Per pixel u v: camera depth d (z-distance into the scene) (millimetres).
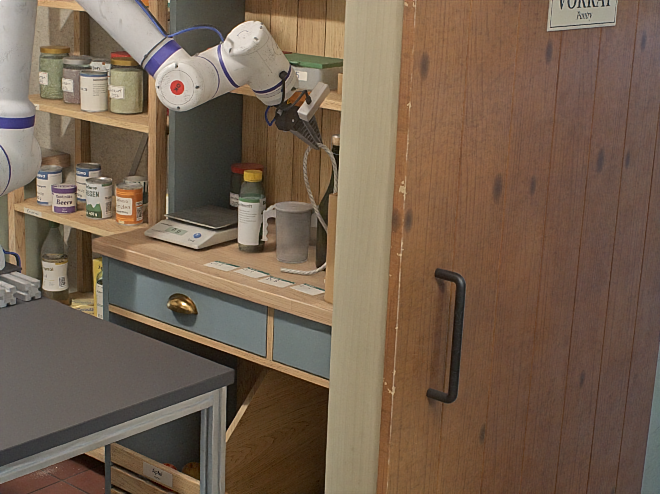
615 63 2211
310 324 2675
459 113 1840
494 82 1900
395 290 1814
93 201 3488
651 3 2278
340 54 3105
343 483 1982
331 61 2974
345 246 1887
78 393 2112
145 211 3619
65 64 3548
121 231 3387
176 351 2333
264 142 3330
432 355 1921
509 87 1938
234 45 2531
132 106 3350
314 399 3247
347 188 1863
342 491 1987
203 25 2492
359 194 1850
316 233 3056
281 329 2735
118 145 3749
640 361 2583
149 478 3143
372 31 1778
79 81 3468
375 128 1807
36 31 3909
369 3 1772
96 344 2351
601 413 2479
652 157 2420
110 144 3773
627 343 2509
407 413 1898
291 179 3292
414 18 1704
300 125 2719
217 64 2548
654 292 2566
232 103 3326
